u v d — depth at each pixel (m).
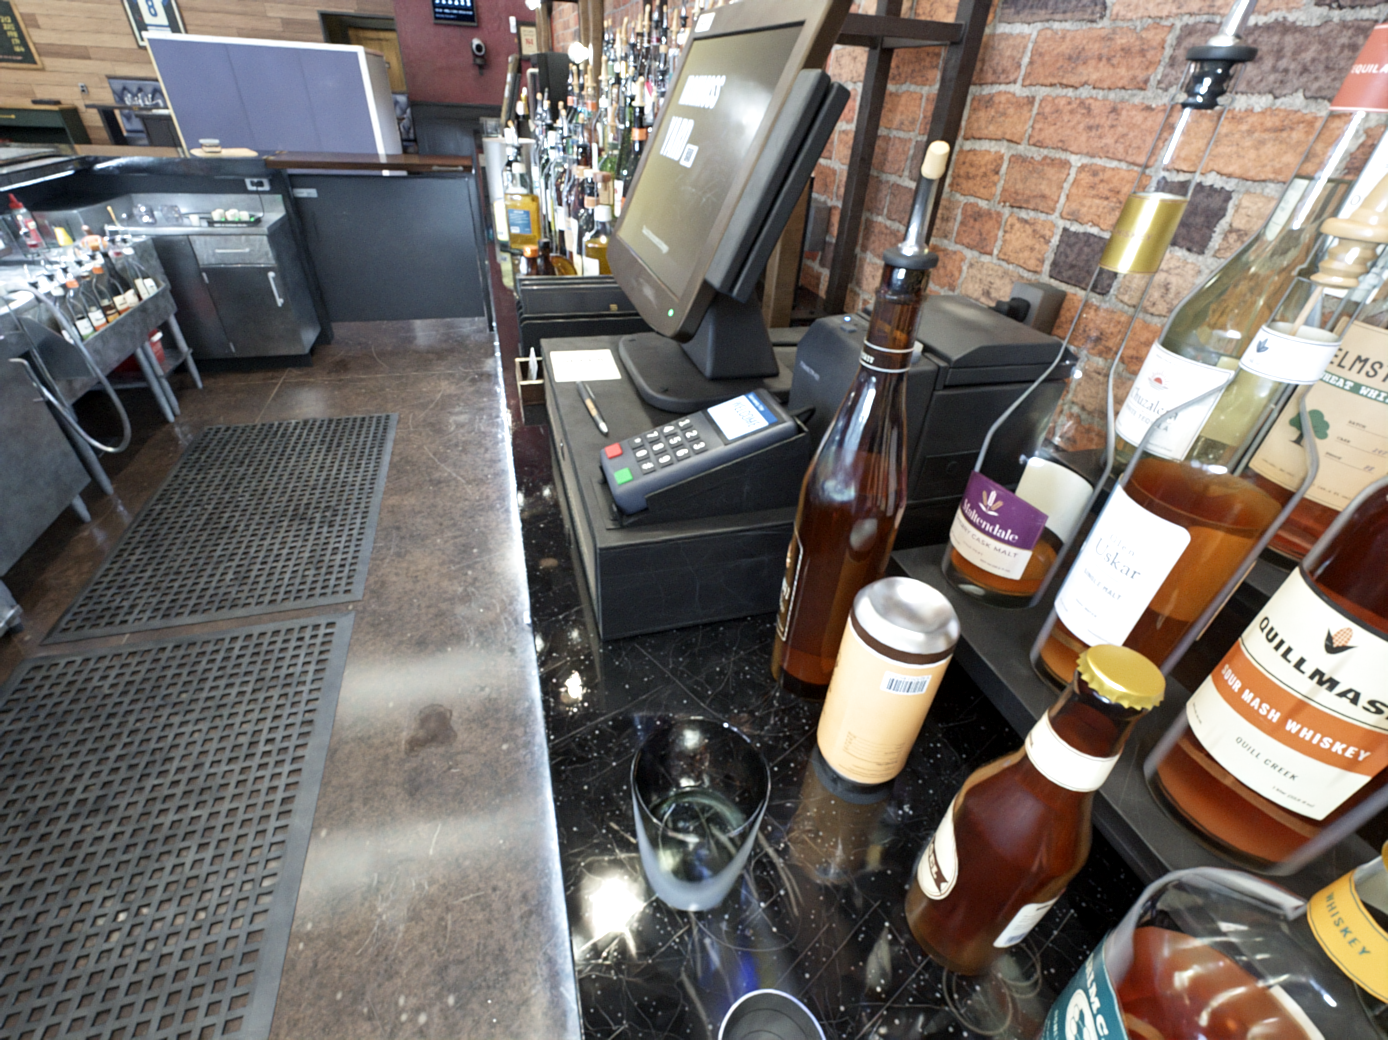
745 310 0.705
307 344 3.640
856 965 0.358
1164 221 0.349
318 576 2.187
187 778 1.541
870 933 0.372
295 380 3.533
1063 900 0.393
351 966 1.243
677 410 0.693
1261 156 0.648
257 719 1.691
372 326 4.337
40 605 2.008
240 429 3.012
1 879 1.342
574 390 0.736
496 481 2.758
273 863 1.396
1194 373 0.430
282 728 1.670
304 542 2.326
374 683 1.819
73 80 7.702
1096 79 0.807
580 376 0.771
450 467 2.837
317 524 2.419
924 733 0.492
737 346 0.718
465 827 1.484
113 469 2.685
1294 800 0.296
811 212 1.458
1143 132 0.759
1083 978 0.259
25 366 2.038
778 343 0.822
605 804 0.431
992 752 0.481
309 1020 1.170
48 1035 1.133
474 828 1.483
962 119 1.036
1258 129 0.647
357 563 2.241
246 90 4.470
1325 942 0.183
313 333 3.785
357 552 2.306
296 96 4.563
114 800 1.487
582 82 2.090
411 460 2.871
